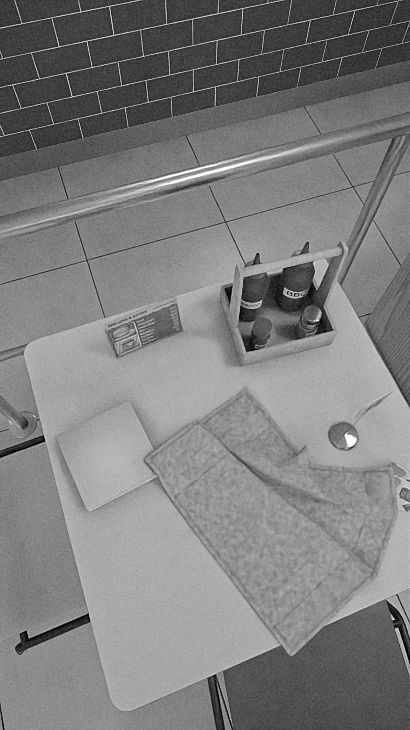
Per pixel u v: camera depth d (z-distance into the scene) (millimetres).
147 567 882
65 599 1124
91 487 915
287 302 1057
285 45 2082
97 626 844
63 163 2227
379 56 2297
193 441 963
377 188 1204
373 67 2342
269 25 1979
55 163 2213
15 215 910
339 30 2107
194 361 1044
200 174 960
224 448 949
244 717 1040
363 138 1016
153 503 926
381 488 921
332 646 1095
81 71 1884
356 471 952
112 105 2053
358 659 1086
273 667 1077
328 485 937
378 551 895
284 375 1035
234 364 1043
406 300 1616
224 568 880
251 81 2180
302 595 864
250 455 937
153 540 900
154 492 935
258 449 961
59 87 1910
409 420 1000
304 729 1033
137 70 1956
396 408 1010
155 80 2020
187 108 2190
